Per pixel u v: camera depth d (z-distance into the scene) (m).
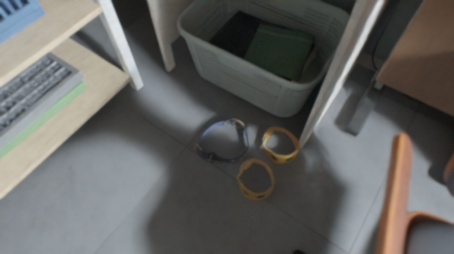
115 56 1.283
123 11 1.431
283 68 1.027
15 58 0.744
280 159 0.991
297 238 0.894
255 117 1.114
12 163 0.927
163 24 1.052
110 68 1.117
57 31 0.791
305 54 1.052
